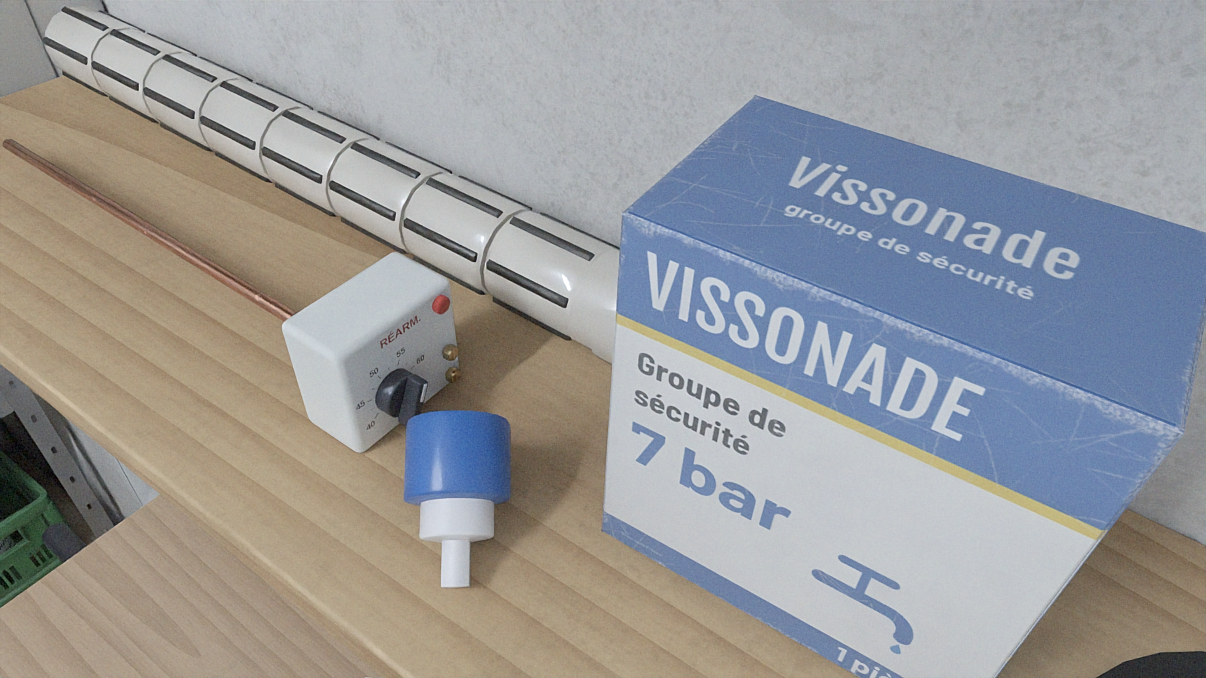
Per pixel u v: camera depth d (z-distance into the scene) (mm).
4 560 1423
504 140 395
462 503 263
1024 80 248
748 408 212
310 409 309
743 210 200
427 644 256
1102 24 229
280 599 670
